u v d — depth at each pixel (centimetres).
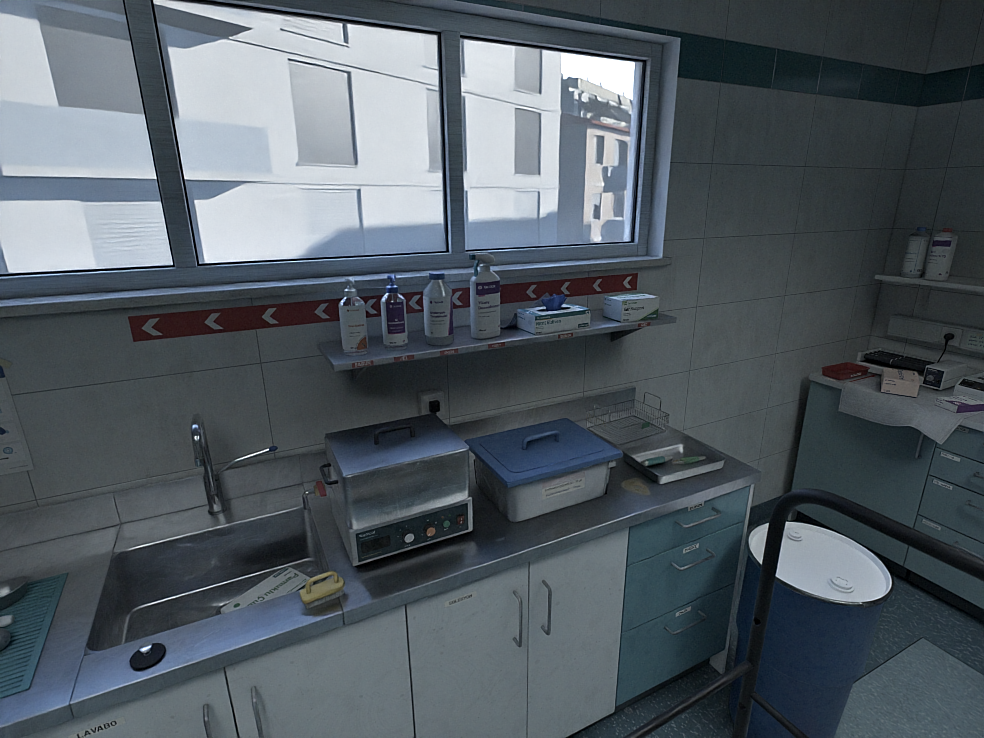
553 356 209.9
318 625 118.6
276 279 165.0
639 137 214.9
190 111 147.2
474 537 146.7
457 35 170.0
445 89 173.2
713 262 235.9
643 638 179.4
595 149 208.5
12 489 141.1
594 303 212.1
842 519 277.5
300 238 168.7
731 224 234.7
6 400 135.3
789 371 283.0
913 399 243.5
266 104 154.9
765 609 113.6
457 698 147.3
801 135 239.6
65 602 124.0
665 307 230.1
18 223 137.2
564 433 173.4
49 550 142.5
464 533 148.5
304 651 121.3
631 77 207.2
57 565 136.6
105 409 145.8
